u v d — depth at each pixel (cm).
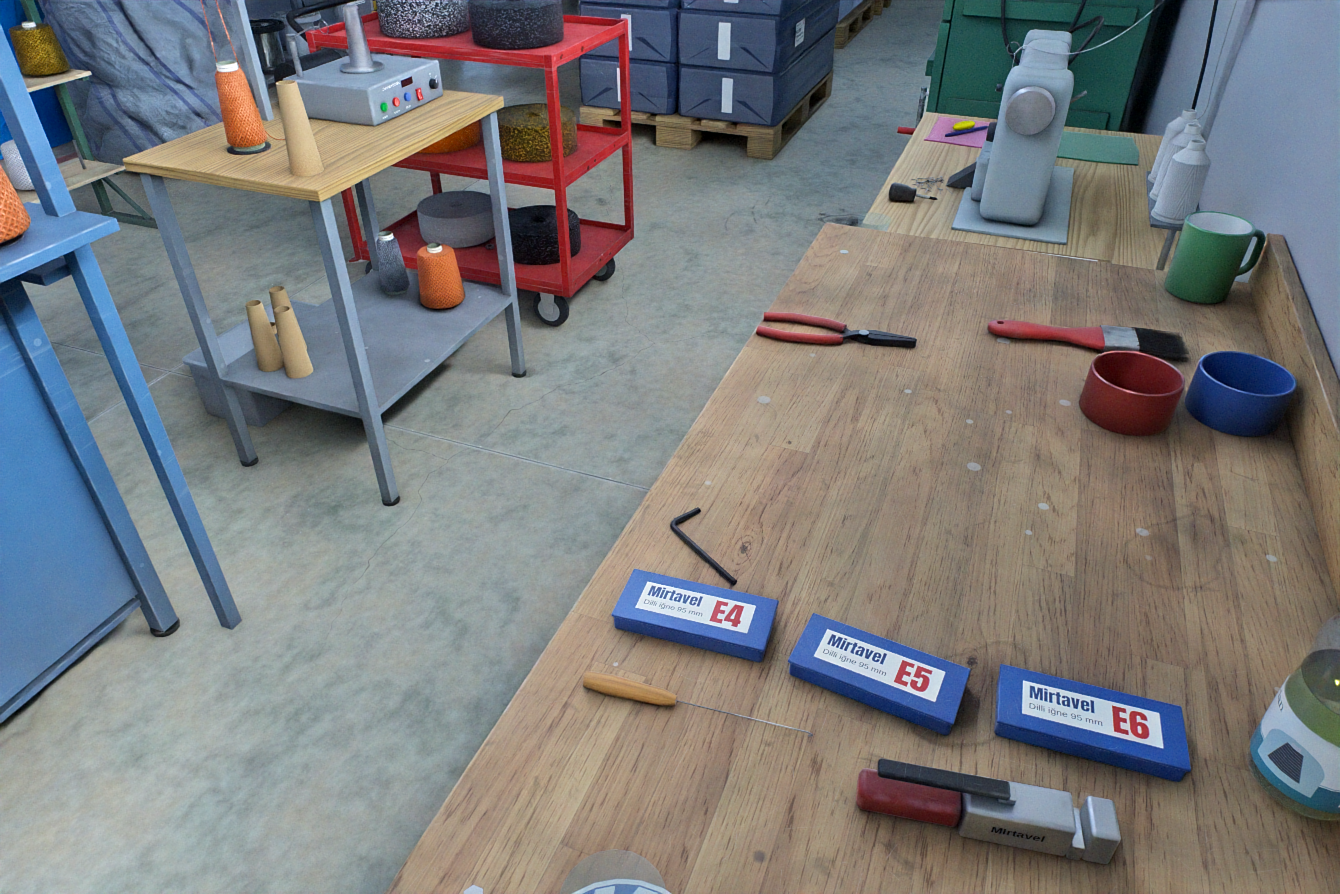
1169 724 61.9
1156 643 70.0
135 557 175.6
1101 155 199.1
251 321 213.9
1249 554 78.1
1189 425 94.0
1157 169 143.3
